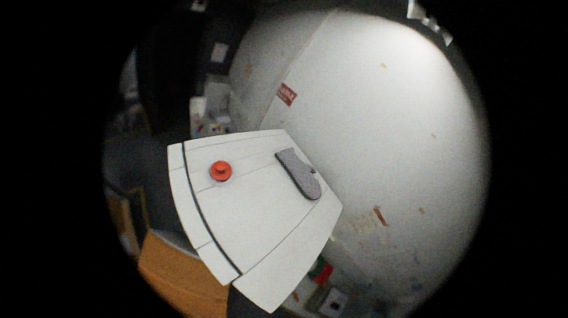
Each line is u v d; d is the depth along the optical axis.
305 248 0.280
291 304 0.353
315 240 0.319
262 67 0.772
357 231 0.600
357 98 0.439
